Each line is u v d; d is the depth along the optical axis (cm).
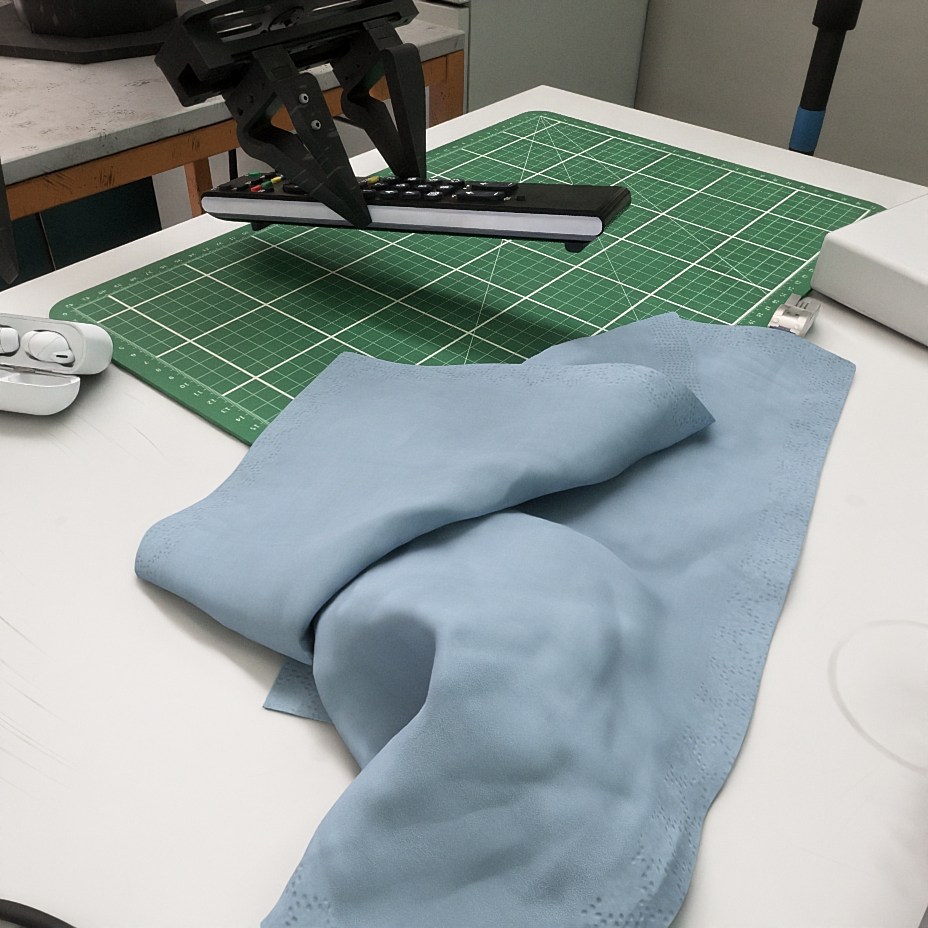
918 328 47.7
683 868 24.8
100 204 153.4
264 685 30.5
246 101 45.1
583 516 36.9
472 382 41.5
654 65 127.1
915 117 109.4
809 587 34.6
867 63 109.9
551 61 111.7
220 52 42.2
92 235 154.7
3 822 26.5
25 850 25.9
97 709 29.6
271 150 46.3
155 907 24.7
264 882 25.3
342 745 28.8
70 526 36.1
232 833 26.4
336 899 23.6
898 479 39.7
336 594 30.2
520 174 64.5
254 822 26.7
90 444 40.2
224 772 27.9
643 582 33.9
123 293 49.9
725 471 39.6
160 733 28.9
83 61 73.9
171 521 34.9
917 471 40.2
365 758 27.5
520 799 24.0
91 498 37.4
